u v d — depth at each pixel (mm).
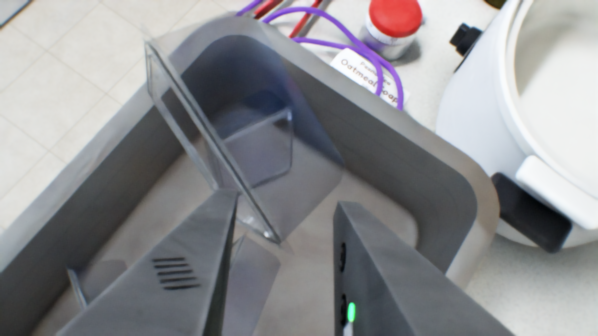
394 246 121
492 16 652
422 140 380
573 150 545
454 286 100
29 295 363
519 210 437
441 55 624
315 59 393
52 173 1428
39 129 1465
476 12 651
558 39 591
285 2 623
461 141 495
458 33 556
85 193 351
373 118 385
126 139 359
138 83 1547
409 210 459
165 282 87
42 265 355
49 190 337
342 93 386
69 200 339
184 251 102
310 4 626
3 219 1372
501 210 436
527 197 441
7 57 1526
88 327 70
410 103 597
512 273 543
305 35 611
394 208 464
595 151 548
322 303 429
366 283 113
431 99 602
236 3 1681
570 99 566
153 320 74
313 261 440
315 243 446
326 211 456
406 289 95
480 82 455
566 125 554
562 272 550
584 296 544
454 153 380
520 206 438
